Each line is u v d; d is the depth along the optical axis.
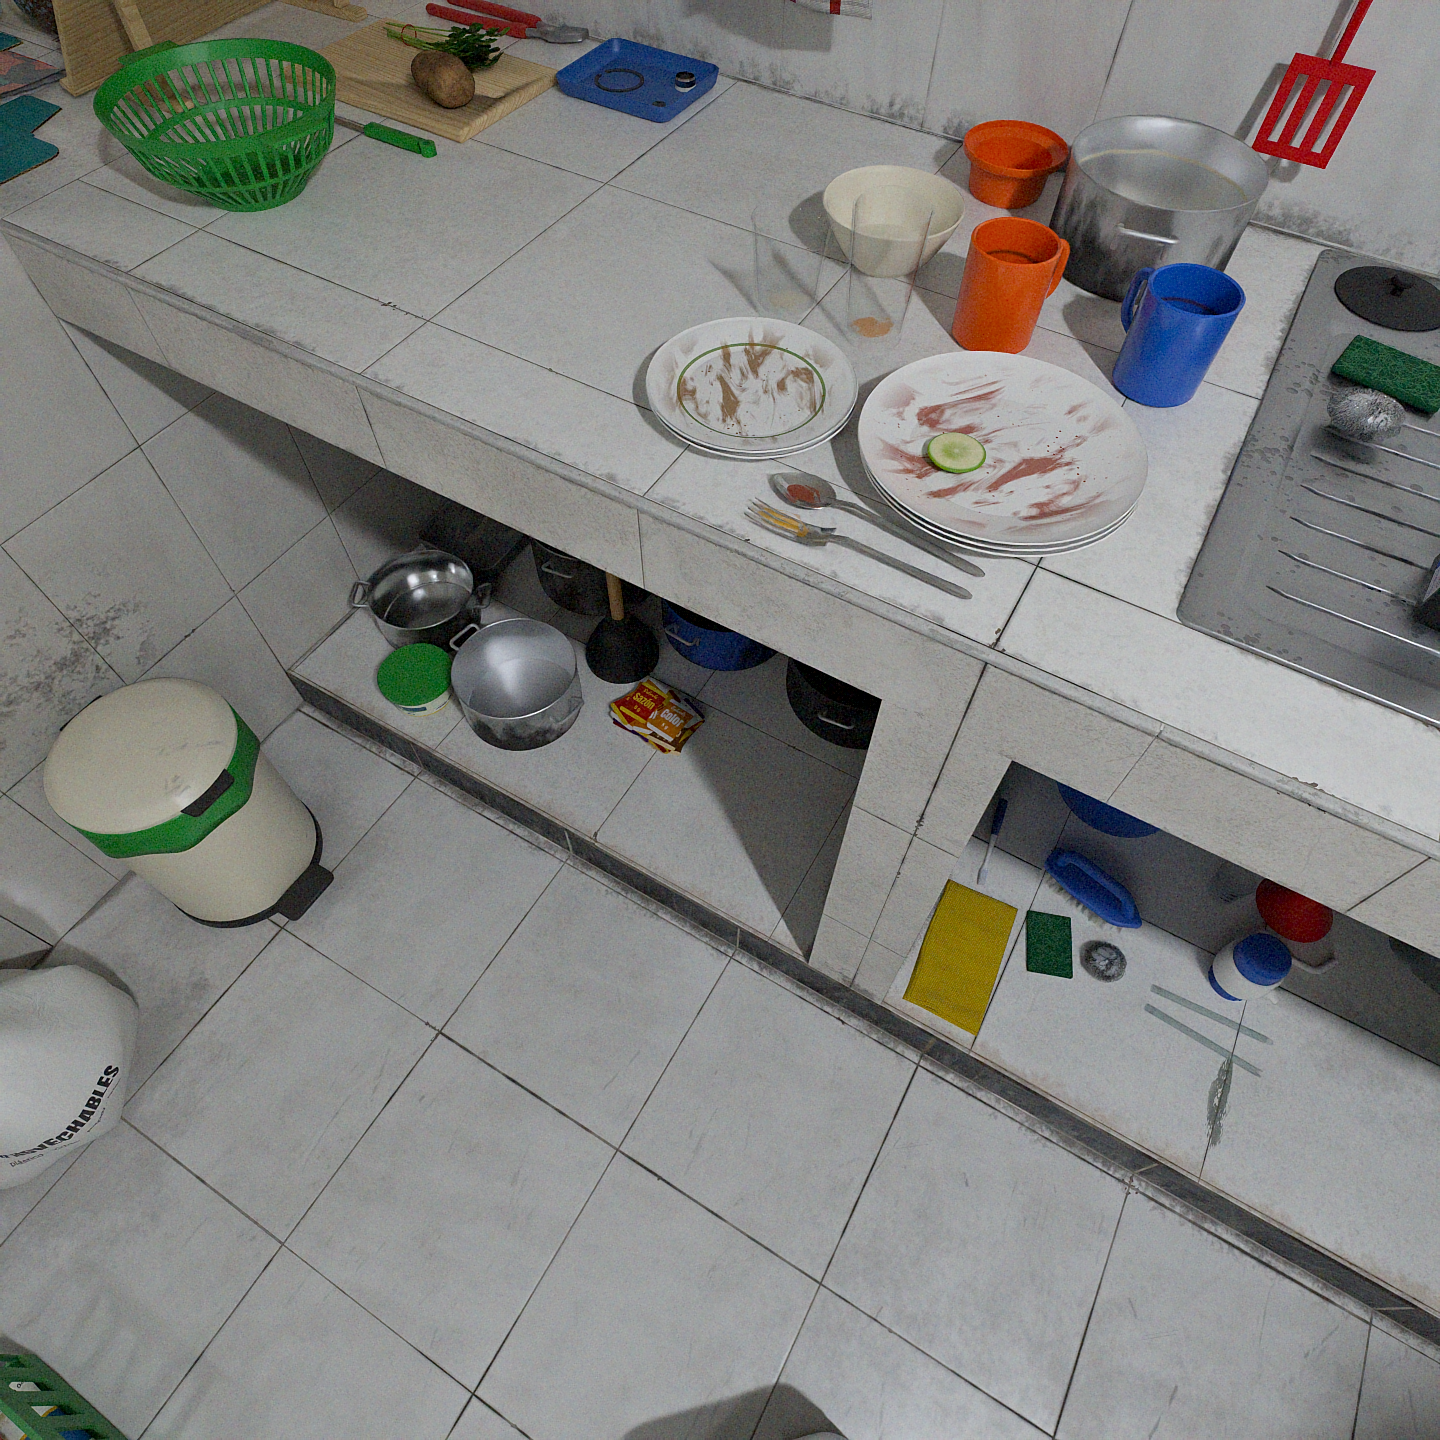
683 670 1.693
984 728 0.758
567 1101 1.373
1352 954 1.417
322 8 1.294
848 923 1.199
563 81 1.156
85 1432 1.134
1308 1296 1.252
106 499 1.240
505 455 0.823
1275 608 0.722
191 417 1.297
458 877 1.566
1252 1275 1.265
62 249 0.965
